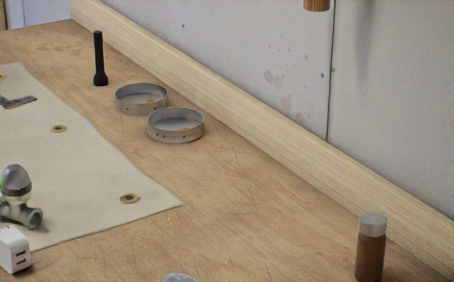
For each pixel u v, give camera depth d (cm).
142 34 170.3
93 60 177.0
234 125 148.9
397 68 114.8
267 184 133.8
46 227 122.8
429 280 112.6
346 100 125.4
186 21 159.1
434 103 110.6
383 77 117.5
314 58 129.4
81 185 133.0
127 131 149.3
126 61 176.7
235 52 147.5
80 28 193.2
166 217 125.4
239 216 125.8
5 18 245.0
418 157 115.4
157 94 161.9
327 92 128.7
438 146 111.7
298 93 134.9
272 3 135.2
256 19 139.9
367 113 122.1
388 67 116.3
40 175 135.6
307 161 133.1
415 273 113.9
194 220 124.8
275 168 138.2
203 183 133.9
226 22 147.7
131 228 122.8
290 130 135.0
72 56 178.8
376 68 118.3
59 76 169.8
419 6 108.8
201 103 156.8
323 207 128.1
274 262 115.9
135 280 112.2
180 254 117.3
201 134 148.0
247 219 125.1
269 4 135.9
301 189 132.5
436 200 114.4
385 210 120.1
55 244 119.2
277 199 130.0
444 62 107.5
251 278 112.7
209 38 153.7
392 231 119.8
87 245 119.1
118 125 151.3
